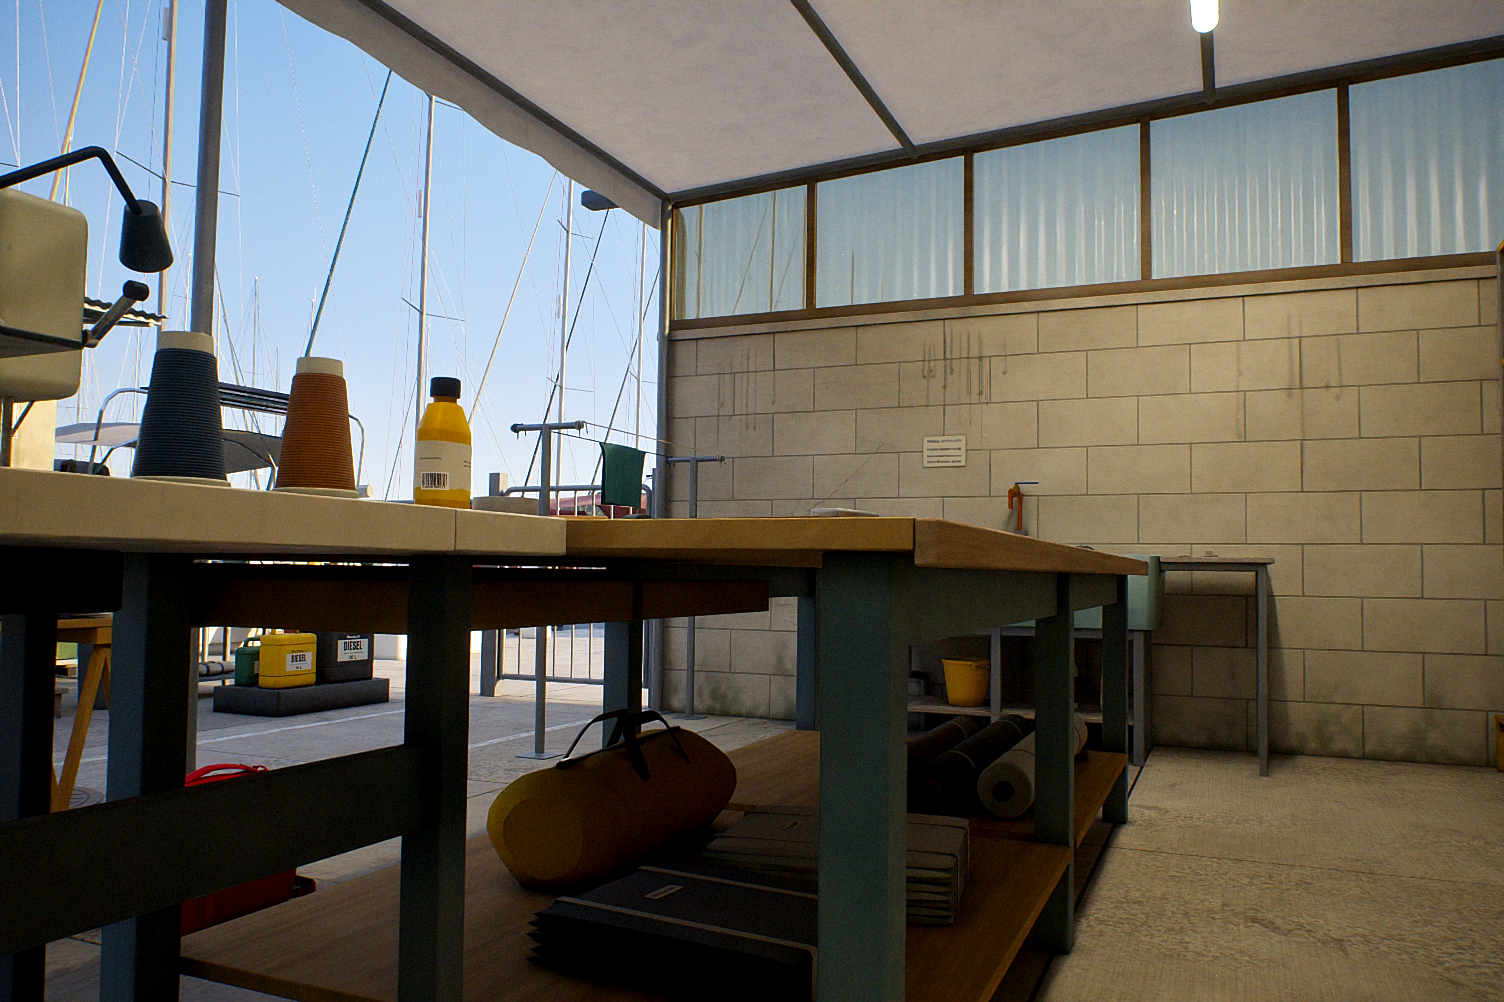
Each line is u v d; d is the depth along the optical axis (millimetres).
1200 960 2148
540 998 1366
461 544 957
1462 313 4532
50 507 621
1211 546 4871
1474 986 2014
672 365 5988
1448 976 2065
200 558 1642
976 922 1691
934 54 4492
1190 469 4922
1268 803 3665
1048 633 2224
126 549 1116
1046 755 2213
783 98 4859
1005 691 5195
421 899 1048
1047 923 2195
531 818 1820
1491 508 4457
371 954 1511
